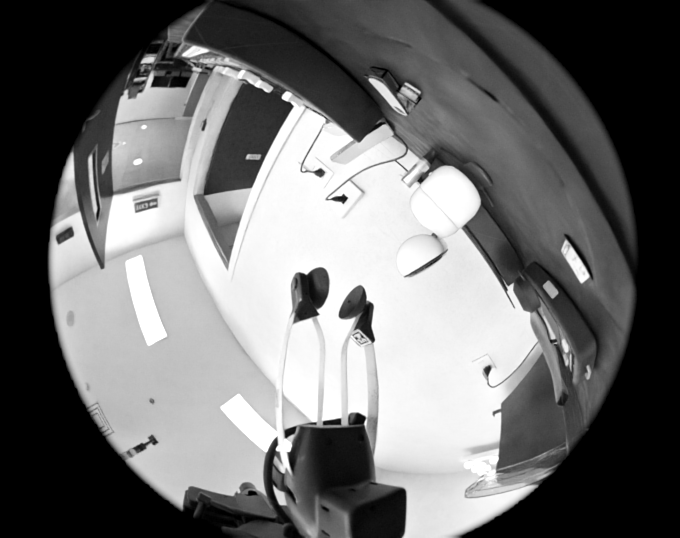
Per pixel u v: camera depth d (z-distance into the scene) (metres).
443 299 0.550
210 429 0.919
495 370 0.479
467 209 0.151
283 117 1.493
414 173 0.227
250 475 0.754
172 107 2.787
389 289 0.644
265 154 1.792
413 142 0.283
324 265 0.762
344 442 0.076
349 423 0.105
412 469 1.067
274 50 0.060
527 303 0.127
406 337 0.663
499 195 0.123
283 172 0.733
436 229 0.172
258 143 1.569
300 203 0.733
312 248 0.769
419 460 0.932
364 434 0.087
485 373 0.476
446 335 0.574
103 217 0.470
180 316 1.445
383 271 0.636
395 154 0.494
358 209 0.615
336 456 0.065
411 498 0.695
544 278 0.103
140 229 1.247
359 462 0.066
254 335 1.405
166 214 1.506
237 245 1.075
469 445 0.620
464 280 0.498
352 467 0.061
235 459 0.822
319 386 0.111
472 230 0.239
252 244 0.999
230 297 1.442
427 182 0.169
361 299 0.167
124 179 1.380
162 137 2.494
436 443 0.759
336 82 0.120
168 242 1.756
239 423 1.147
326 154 0.608
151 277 1.374
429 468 0.922
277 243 0.876
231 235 2.580
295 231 0.791
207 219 1.388
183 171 1.324
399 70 0.065
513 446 0.165
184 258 1.839
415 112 0.125
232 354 1.620
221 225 2.540
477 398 0.549
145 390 0.687
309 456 0.062
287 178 0.731
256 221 0.921
